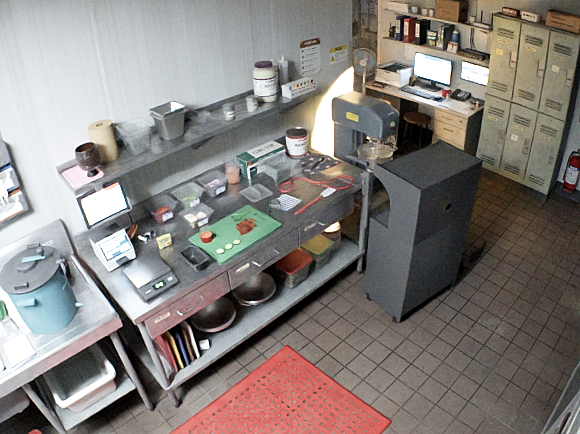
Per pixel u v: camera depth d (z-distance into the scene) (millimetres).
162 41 2316
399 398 2552
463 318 3039
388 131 3126
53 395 2062
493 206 4174
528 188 4259
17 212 2041
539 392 2431
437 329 2981
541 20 3576
